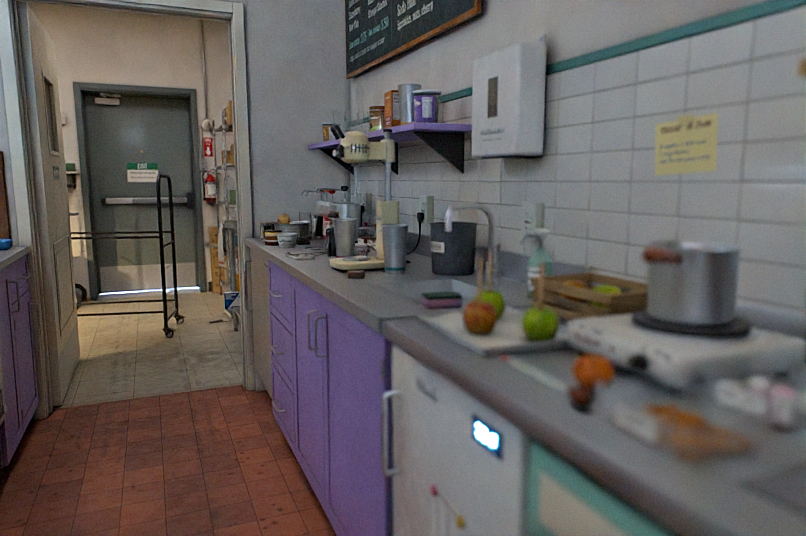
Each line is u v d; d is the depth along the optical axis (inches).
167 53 251.03
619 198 62.91
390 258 83.45
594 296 53.09
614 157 63.28
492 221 74.36
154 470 104.35
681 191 55.67
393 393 55.62
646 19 58.92
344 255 95.51
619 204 62.95
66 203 159.78
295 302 95.19
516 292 71.13
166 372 156.75
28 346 119.43
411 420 53.53
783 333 46.31
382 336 58.78
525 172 78.17
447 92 97.63
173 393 141.40
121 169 259.08
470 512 44.11
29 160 123.24
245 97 134.04
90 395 140.64
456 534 46.40
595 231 66.52
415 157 109.80
